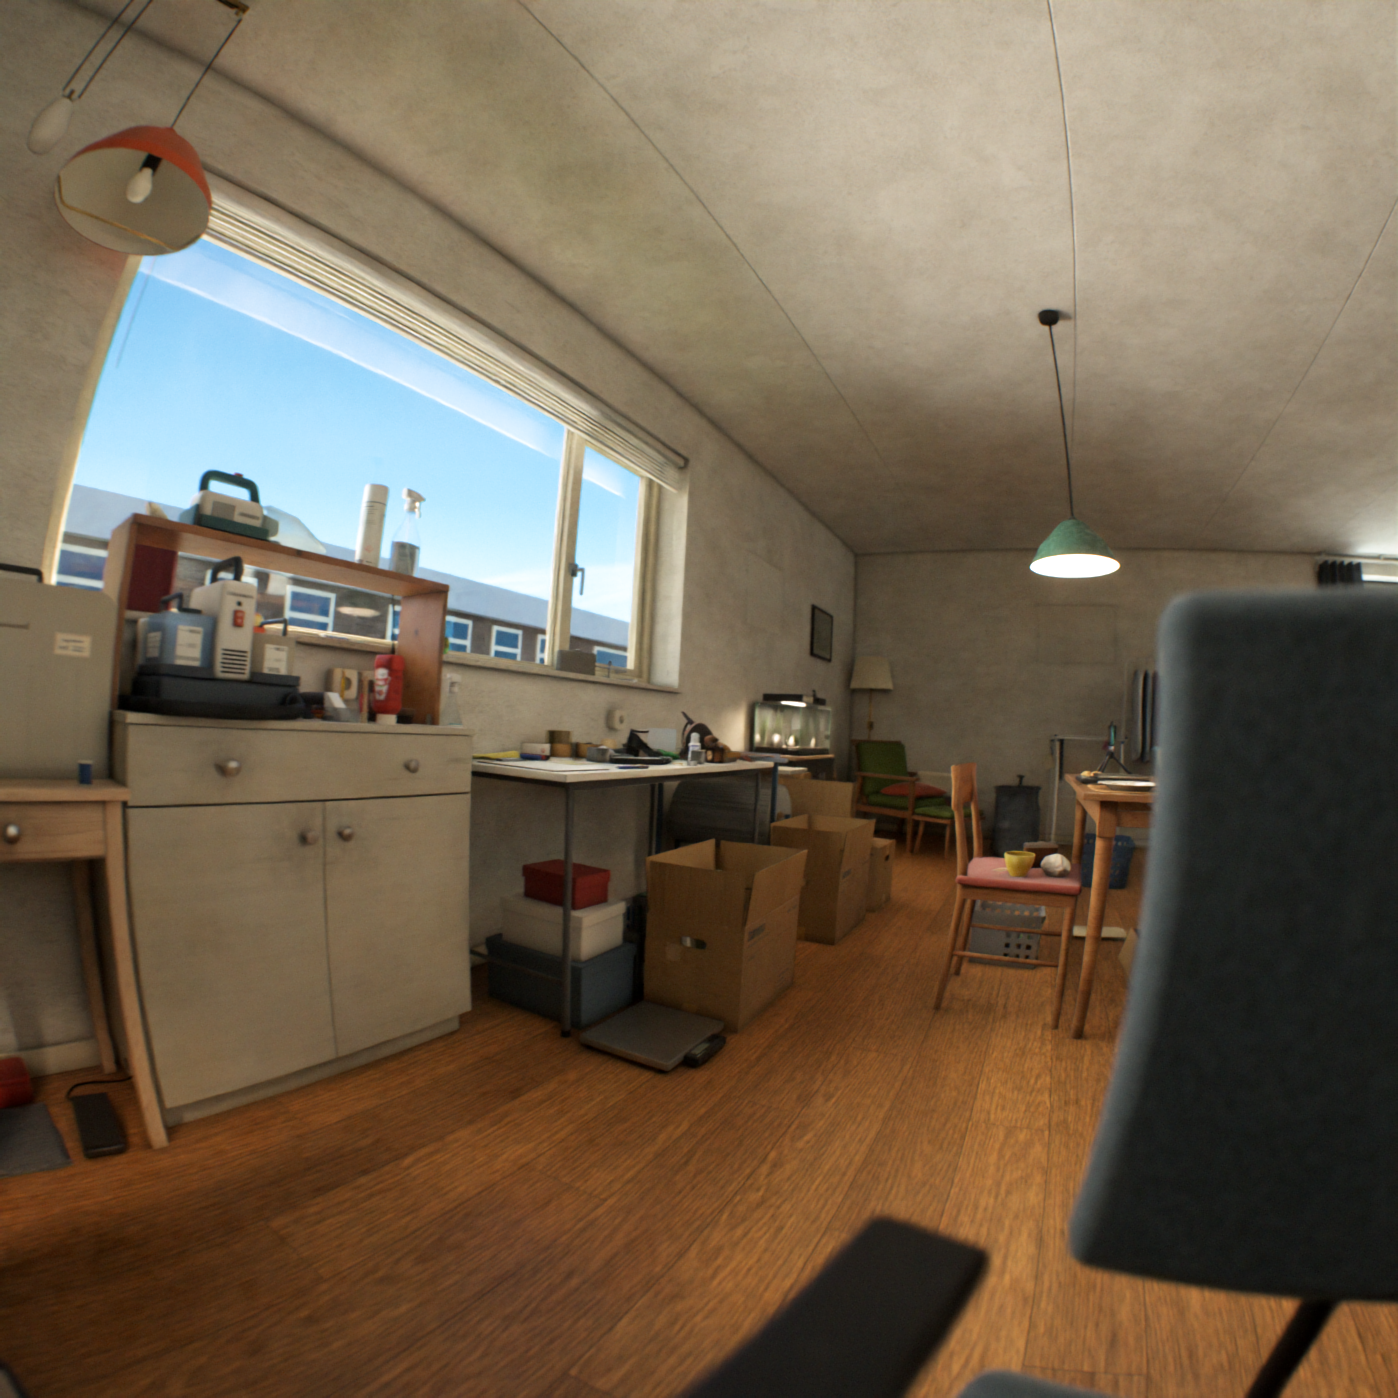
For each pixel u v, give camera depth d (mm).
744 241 2093
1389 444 2322
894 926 2980
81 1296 439
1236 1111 243
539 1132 1244
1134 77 1030
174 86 939
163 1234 649
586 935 1853
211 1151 911
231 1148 942
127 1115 912
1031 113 1281
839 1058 1668
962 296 2264
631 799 3109
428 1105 1282
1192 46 849
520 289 2278
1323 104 799
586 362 2677
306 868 1271
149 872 955
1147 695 4632
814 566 5329
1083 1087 1383
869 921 3068
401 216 1738
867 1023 1900
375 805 1441
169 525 1081
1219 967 265
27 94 598
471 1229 897
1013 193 1634
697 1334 706
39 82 609
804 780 3414
